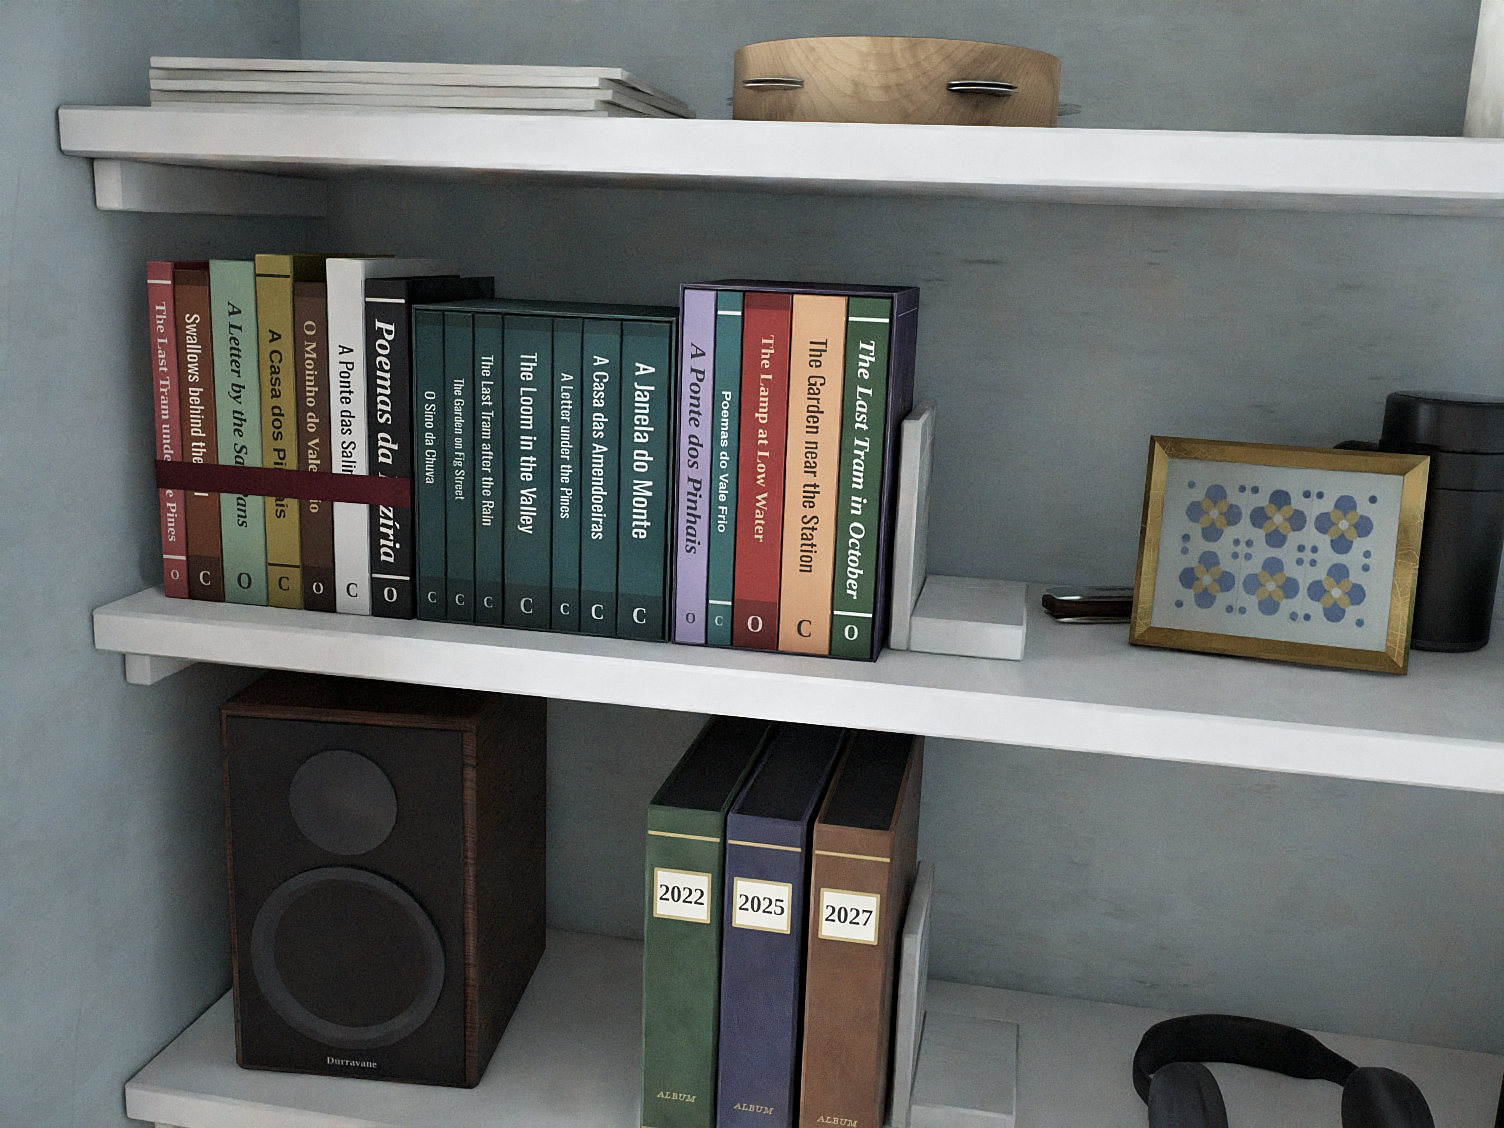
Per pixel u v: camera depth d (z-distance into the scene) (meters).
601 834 1.176
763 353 0.812
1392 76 0.943
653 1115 0.906
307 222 1.113
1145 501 0.887
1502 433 0.877
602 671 0.830
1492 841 1.035
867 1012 0.861
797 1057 0.892
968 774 1.103
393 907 0.939
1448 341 0.970
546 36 1.047
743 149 0.751
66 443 0.859
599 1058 1.013
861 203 1.028
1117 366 1.017
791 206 1.038
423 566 0.882
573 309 0.864
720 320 0.813
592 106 0.792
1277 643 0.867
